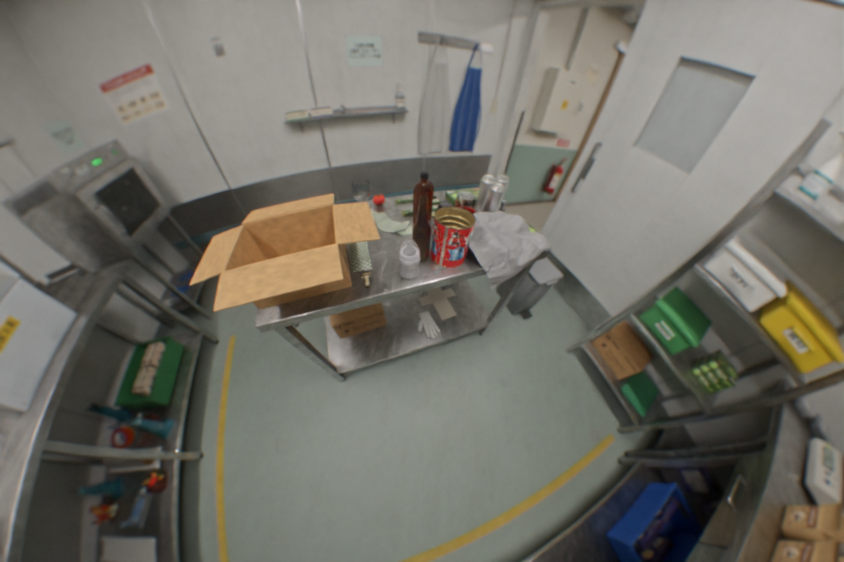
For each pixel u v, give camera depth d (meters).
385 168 1.785
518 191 2.542
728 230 0.431
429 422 1.065
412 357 1.313
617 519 0.572
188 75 0.756
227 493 0.720
